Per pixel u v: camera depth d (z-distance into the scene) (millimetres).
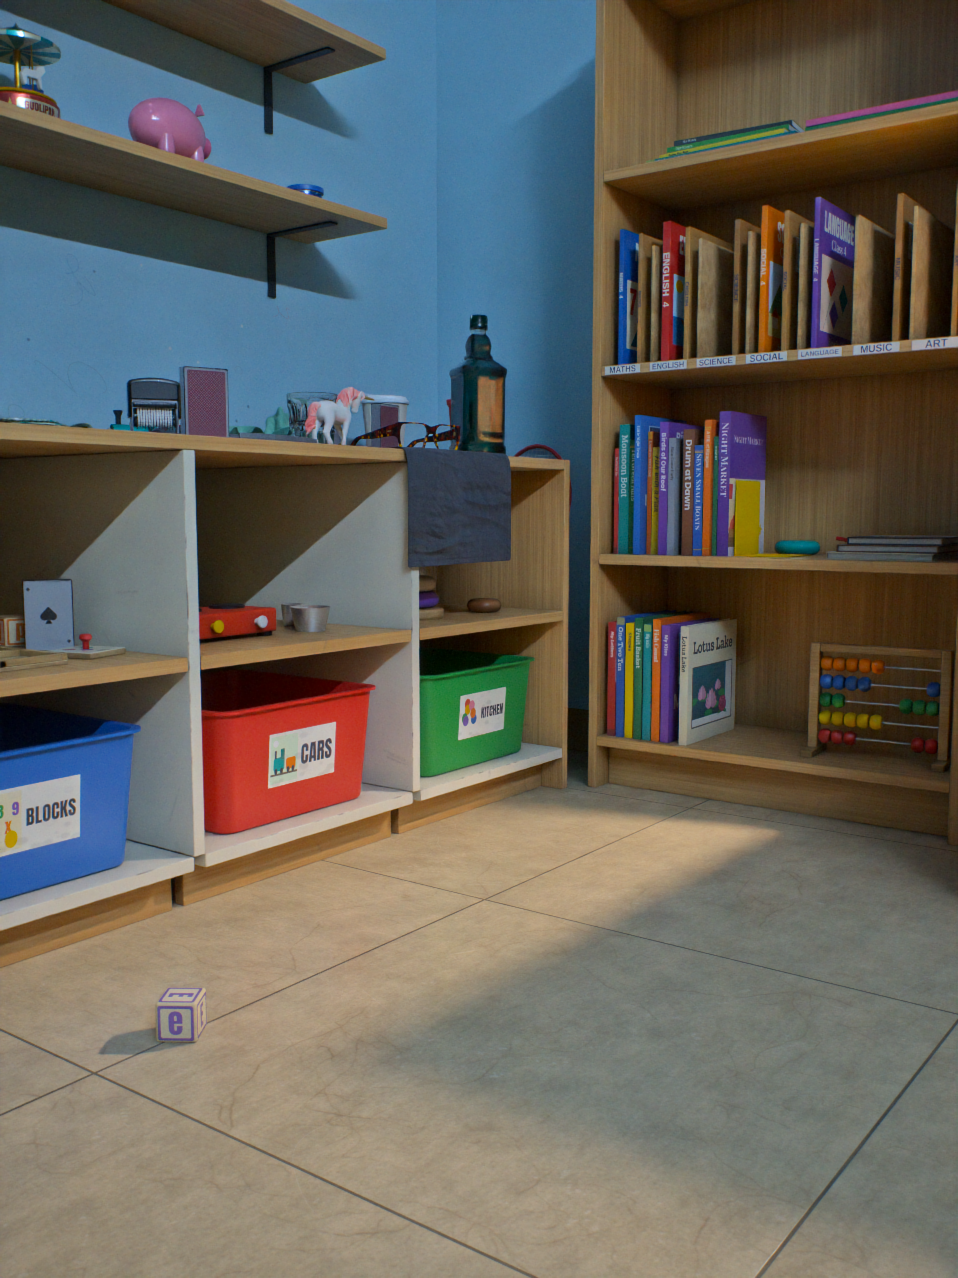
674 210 2245
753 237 1929
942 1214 852
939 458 2017
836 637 2152
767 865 1695
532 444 2520
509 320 2528
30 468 1604
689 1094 1028
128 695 1519
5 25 1776
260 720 1579
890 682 2101
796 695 2208
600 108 2042
